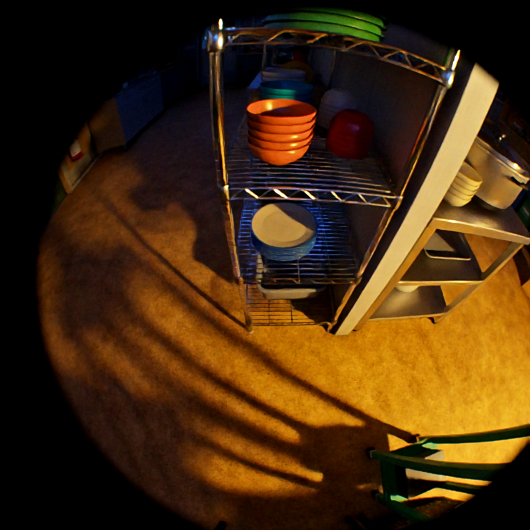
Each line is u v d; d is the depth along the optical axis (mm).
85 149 1760
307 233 846
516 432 407
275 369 1172
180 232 1569
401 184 521
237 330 1257
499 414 1078
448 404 1131
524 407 1091
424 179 481
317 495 820
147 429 864
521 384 1201
